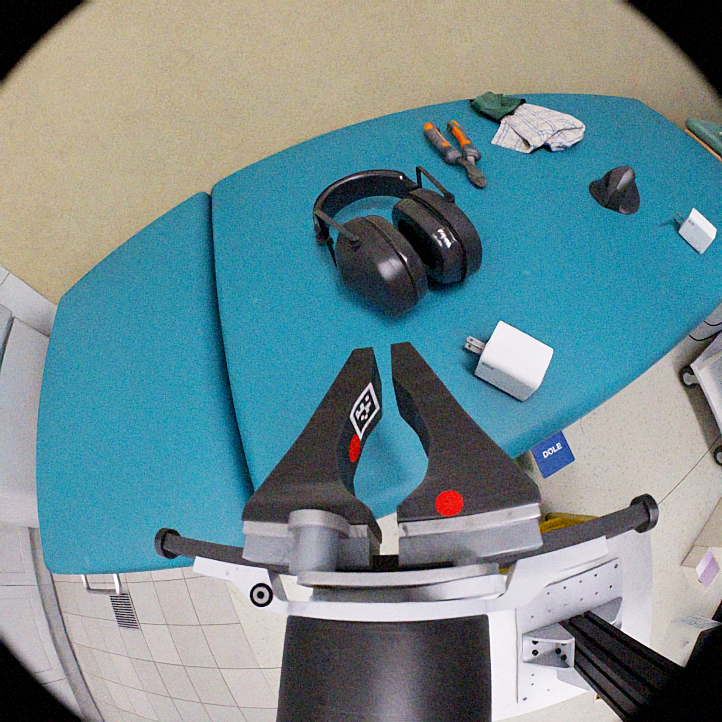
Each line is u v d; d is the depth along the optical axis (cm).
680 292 25.4
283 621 76.8
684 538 54.8
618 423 79.7
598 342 26.3
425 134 46.3
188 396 33.7
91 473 32.5
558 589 32.7
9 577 62.1
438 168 41.2
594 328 26.9
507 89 54.4
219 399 33.4
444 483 8.3
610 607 26.8
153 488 29.8
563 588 32.5
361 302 33.7
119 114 34.7
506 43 41.8
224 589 84.0
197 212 50.3
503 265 32.1
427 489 8.3
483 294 31.2
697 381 67.1
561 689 23.4
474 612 5.2
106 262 53.3
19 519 43.1
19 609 56.2
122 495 30.2
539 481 80.3
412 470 25.9
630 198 30.7
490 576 5.2
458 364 28.8
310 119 53.5
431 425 10.0
